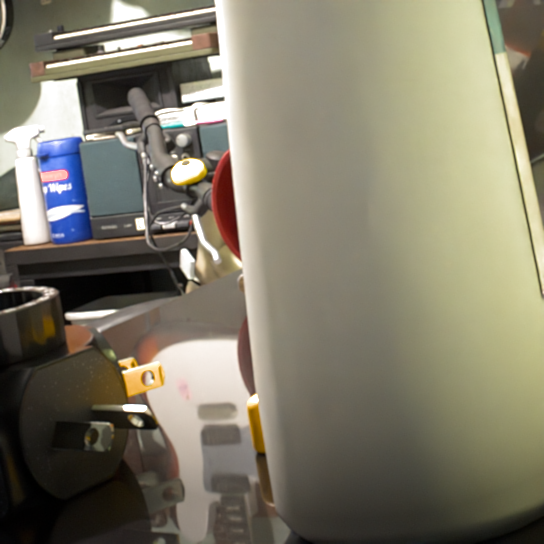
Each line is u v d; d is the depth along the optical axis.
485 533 0.229
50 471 0.288
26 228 2.692
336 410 0.230
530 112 0.866
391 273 0.227
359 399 0.228
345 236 0.229
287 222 0.234
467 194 0.232
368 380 0.227
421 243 0.228
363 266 0.228
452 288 0.228
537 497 0.232
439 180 0.230
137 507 0.280
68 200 2.629
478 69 0.237
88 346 0.306
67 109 3.197
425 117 0.230
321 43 0.230
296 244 0.233
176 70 2.783
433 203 0.229
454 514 0.226
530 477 0.232
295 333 0.234
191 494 0.284
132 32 2.810
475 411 0.228
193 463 0.308
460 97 0.234
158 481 0.297
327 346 0.230
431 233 0.228
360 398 0.228
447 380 0.227
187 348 0.446
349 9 0.230
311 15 0.231
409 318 0.227
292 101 0.232
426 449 0.226
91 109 2.840
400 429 0.226
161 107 2.774
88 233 2.643
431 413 0.226
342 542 0.232
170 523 0.267
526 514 0.231
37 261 2.645
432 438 0.226
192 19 2.761
